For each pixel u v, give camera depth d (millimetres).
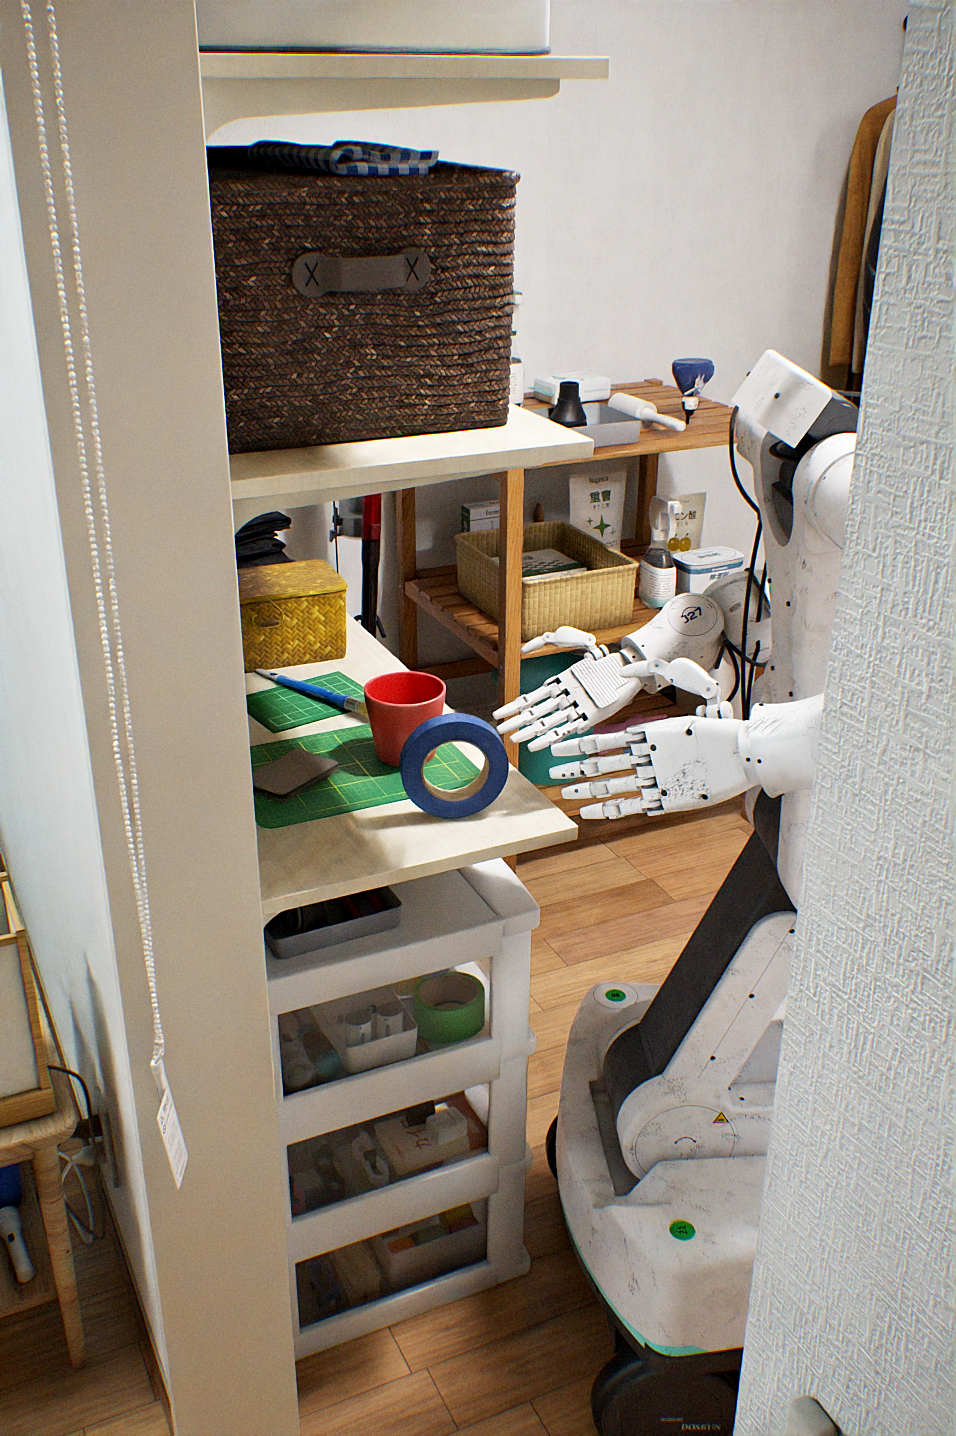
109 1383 1844
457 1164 1871
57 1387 1838
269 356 1351
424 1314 1948
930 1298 287
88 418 1146
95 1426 1785
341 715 1919
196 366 1167
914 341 242
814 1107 313
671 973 1770
